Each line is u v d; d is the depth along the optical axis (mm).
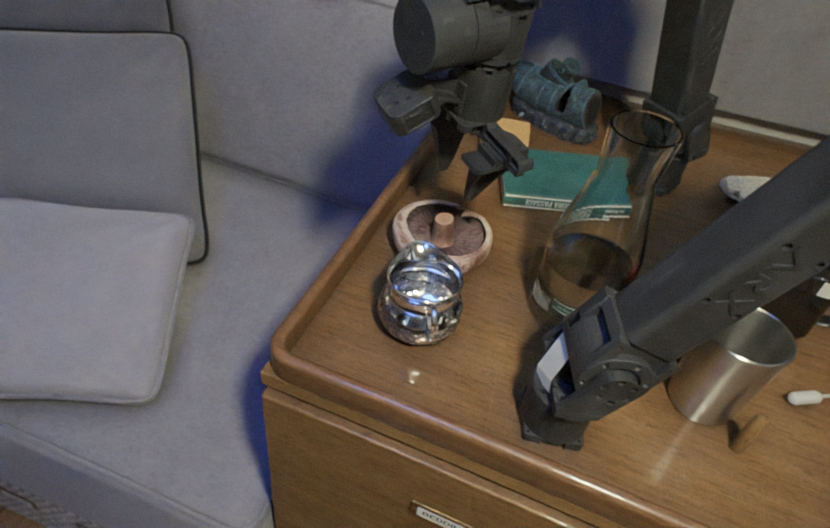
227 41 1148
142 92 1018
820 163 390
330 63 1092
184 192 1051
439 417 540
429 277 667
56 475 888
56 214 944
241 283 1079
